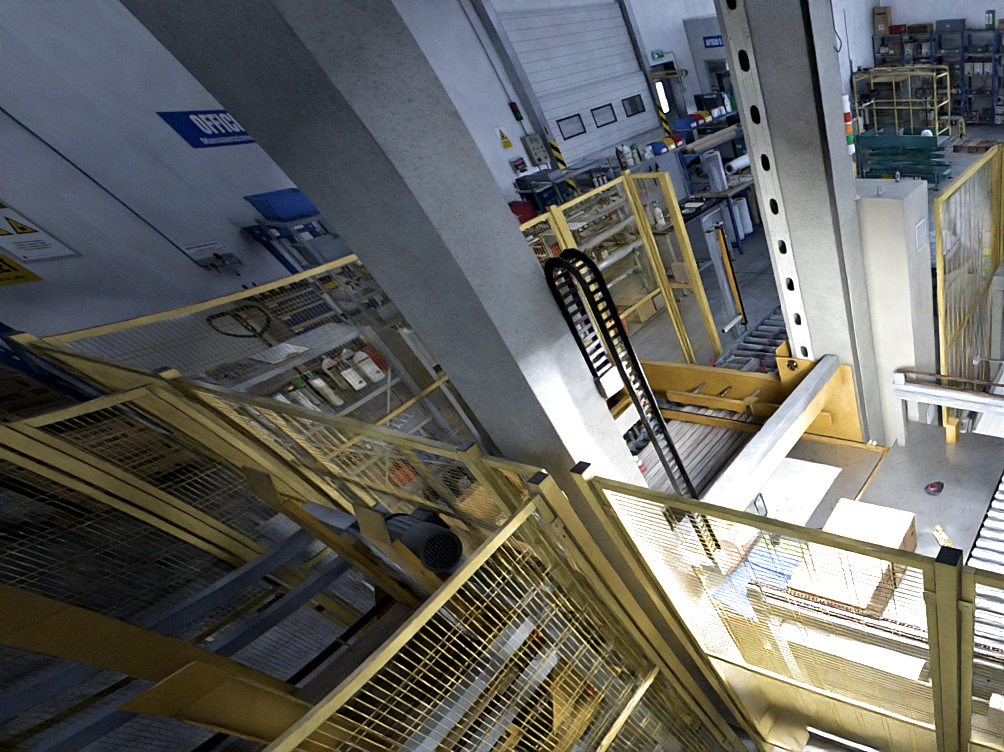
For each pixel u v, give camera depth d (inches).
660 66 428.16
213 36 38.66
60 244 209.53
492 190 48.08
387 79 39.86
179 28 39.32
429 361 158.13
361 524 71.71
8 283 203.85
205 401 91.85
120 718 82.72
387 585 94.99
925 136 350.56
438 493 83.01
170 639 75.71
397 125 40.82
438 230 44.91
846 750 88.86
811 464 140.19
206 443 116.68
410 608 99.98
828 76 89.06
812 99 89.91
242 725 61.43
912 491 131.68
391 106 40.31
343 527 91.36
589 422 66.41
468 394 63.53
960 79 502.29
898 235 112.85
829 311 122.52
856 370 133.41
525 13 320.48
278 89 39.83
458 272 47.87
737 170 316.12
